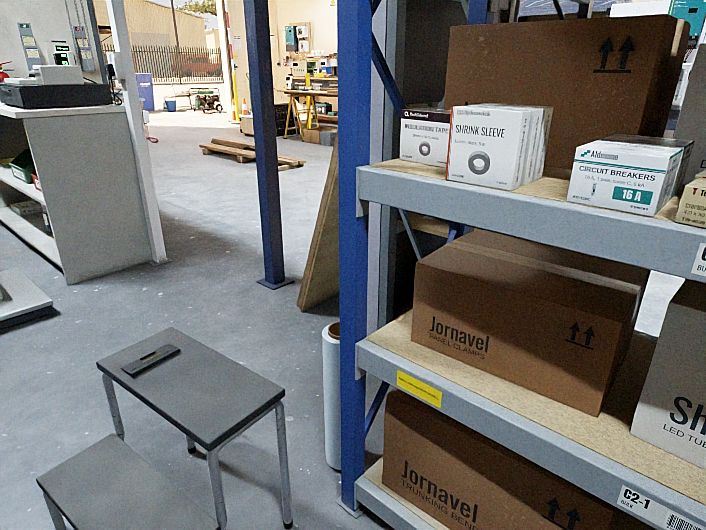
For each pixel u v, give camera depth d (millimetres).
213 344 2007
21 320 2138
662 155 583
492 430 847
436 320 983
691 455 727
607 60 782
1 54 3926
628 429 798
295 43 10012
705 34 4533
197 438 911
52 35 4155
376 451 1457
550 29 830
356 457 1181
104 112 2429
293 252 2996
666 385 723
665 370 718
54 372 1818
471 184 764
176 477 1361
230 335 2075
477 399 869
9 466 1394
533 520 915
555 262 969
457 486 1024
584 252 644
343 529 1212
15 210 3394
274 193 2362
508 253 1013
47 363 1872
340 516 1247
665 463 730
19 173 2799
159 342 1216
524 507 920
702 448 712
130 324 2156
